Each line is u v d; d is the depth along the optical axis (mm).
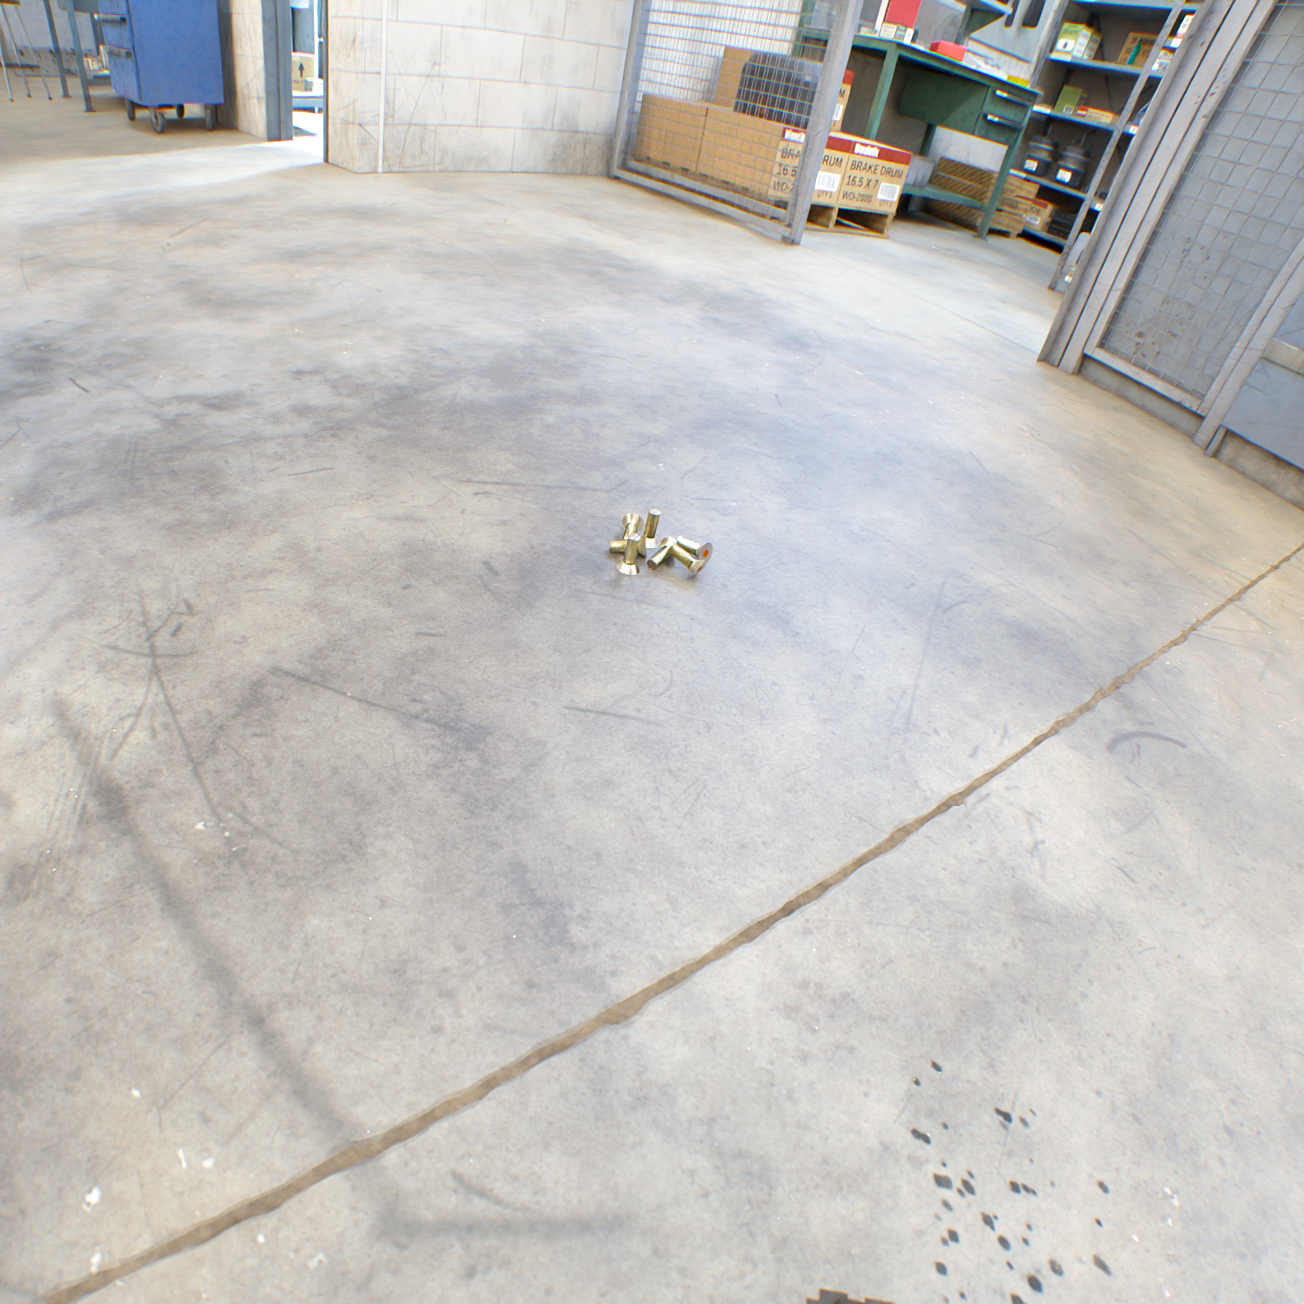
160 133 3801
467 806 736
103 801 681
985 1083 600
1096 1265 499
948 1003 650
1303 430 1715
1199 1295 486
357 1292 450
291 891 649
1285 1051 642
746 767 817
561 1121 548
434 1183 506
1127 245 1960
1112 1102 594
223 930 614
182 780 711
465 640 898
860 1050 612
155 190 2590
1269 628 1257
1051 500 1456
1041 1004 657
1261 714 1047
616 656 913
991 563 1214
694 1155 541
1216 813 871
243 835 680
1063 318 2202
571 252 2270
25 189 2558
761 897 706
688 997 629
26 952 570
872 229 3585
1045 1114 583
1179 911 752
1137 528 1450
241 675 816
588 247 2350
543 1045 589
